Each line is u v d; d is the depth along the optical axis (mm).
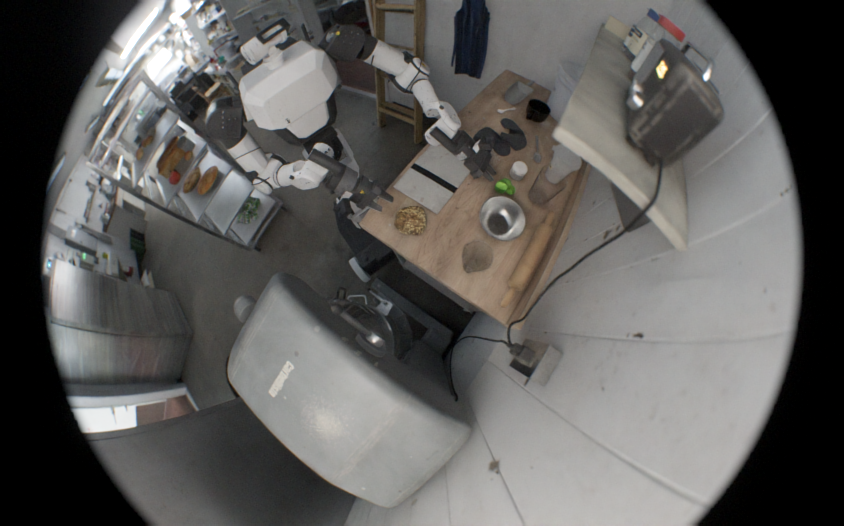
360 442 350
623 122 207
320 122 590
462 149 674
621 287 289
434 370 849
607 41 309
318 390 382
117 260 1074
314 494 524
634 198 192
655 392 124
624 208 299
